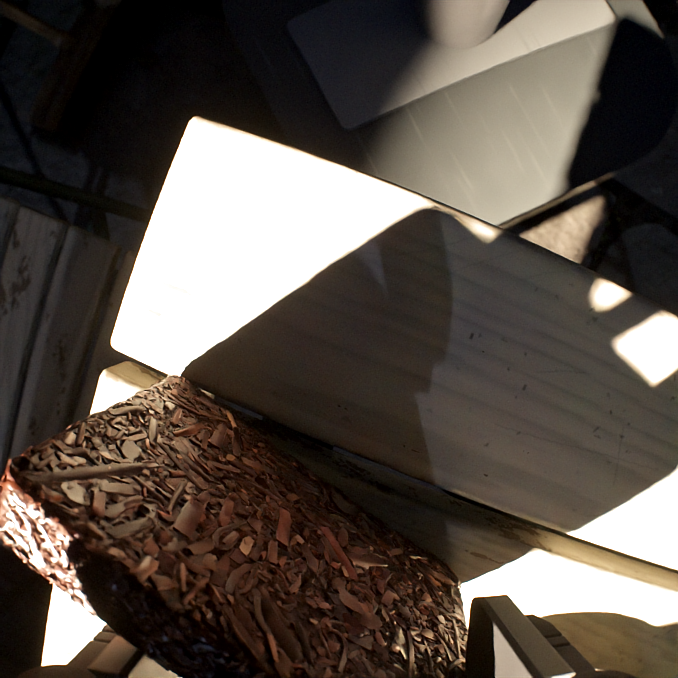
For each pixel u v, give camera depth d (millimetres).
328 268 132
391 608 101
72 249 414
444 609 114
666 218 774
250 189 132
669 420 127
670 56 472
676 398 126
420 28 495
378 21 498
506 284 128
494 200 521
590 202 787
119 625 67
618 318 126
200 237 135
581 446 131
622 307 125
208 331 138
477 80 505
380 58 504
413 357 133
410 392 134
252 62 528
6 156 888
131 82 843
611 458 130
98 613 67
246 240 134
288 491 122
